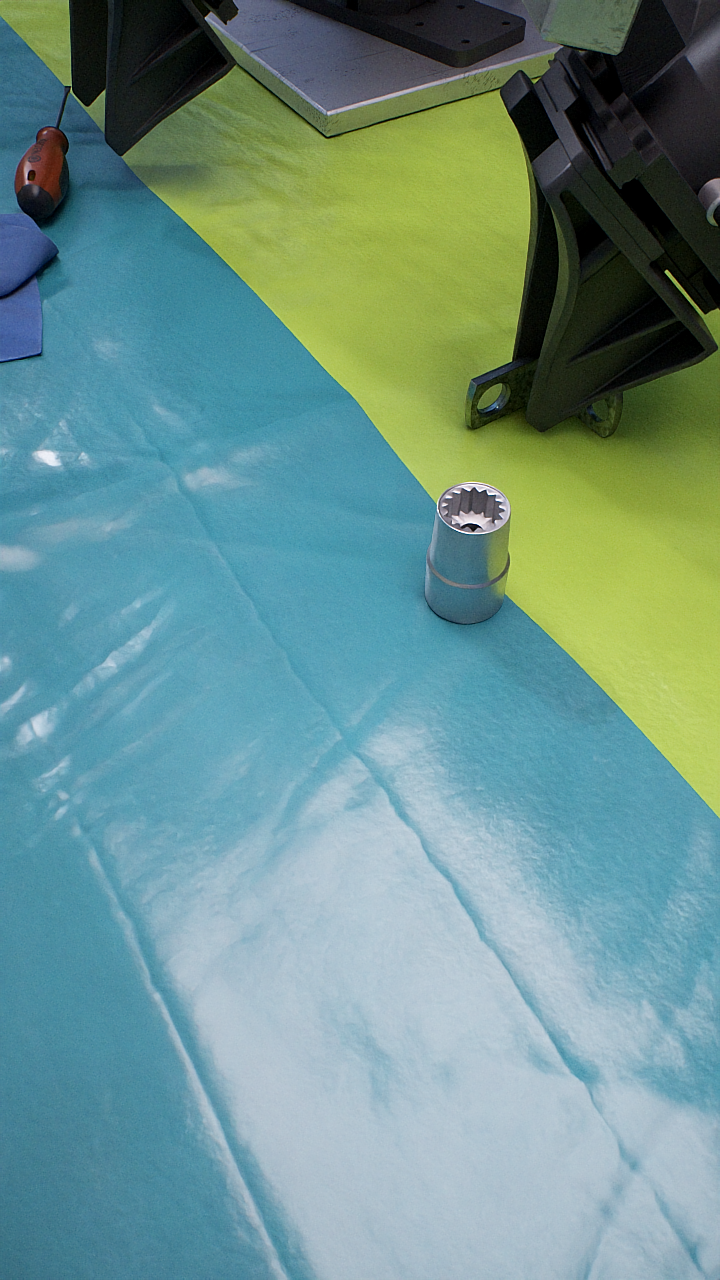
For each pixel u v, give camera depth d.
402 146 0.572
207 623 0.350
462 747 0.316
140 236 0.512
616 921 0.280
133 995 0.267
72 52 0.533
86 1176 0.242
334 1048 0.260
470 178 0.548
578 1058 0.258
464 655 0.340
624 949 0.275
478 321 0.464
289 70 0.602
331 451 0.404
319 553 0.369
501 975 0.271
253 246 0.507
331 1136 0.247
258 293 0.480
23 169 0.508
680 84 0.307
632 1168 0.241
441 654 0.340
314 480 0.394
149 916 0.281
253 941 0.278
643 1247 0.231
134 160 0.565
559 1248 0.231
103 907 0.283
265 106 0.606
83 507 0.380
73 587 0.361
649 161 0.292
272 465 0.397
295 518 0.381
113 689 0.333
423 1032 0.262
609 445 0.408
